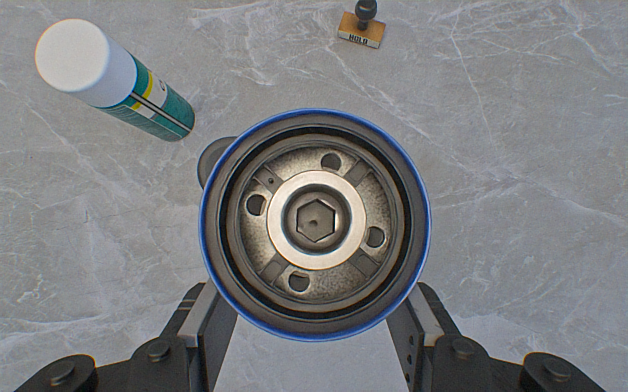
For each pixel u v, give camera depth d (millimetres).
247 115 449
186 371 72
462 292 431
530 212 436
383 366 426
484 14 453
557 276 430
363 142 99
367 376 426
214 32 457
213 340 94
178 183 445
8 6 463
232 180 98
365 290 99
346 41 454
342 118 105
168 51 456
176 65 455
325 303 92
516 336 426
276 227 83
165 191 444
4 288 439
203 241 101
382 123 446
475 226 436
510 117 444
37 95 455
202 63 454
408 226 97
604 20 450
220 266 99
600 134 441
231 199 101
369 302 92
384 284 96
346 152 101
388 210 105
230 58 454
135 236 441
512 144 442
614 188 436
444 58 450
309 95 450
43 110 453
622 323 425
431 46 452
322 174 84
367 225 104
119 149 449
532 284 430
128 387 68
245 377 428
